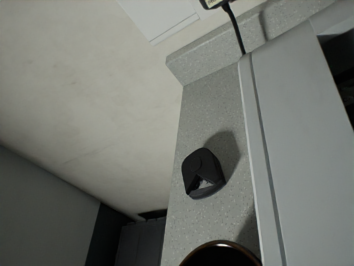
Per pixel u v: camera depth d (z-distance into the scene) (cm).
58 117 70.3
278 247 12.5
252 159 15.5
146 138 72.3
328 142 13.2
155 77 54.5
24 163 92.1
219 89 45.5
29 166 93.2
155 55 50.1
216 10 35.5
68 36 49.4
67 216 101.0
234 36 42.2
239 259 26.6
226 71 46.5
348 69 24.0
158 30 40.3
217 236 33.5
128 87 57.8
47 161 91.7
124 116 66.1
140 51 49.8
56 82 59.7
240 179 35.2
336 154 12.8
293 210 12.8
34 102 66.6
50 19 47.1
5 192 85.4
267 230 13.1
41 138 80.0
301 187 13.1
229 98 43.1
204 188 36.3
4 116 73.4
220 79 46.5
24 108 69.2
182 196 39.9
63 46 51.4
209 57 46.0
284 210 13.1
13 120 74.3
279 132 15.2
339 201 11.8
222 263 28.2
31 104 67.4
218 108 43.6
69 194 103.5
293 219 12.6
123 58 51.7
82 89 60.4
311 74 15.6
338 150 12.8
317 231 11.8
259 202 14.0
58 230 97.1
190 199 38.7
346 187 11.9
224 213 34.3
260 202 14.0
